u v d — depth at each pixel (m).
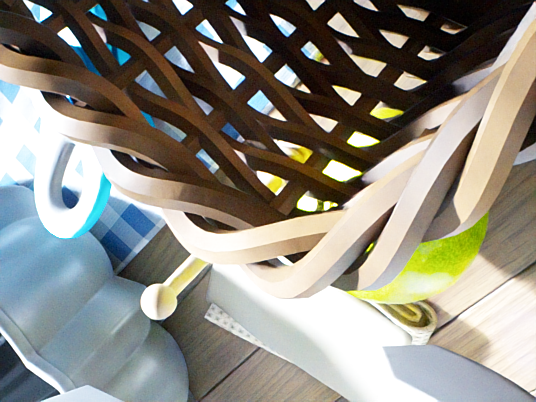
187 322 0.551
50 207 0.457
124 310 0.500
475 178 0.215
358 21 0.321
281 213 0.281
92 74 0.279
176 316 0.553
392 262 0.244
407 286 0.358
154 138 0.278
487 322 0.428
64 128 0.281
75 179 0.524
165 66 0.293
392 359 0.206
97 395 0.199
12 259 0.479
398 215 0.233
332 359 0.469
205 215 0.280
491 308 0.422
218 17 0.304
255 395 0.557
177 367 0.527
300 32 0.314
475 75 0.274
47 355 0.471
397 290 0.361
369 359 0.454
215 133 0.290
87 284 0.497
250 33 0.311
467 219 0.227
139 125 0.278
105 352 0.487
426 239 0.245
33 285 0.475
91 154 0.440
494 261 0.406
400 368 0.199
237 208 0.277
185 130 0.290
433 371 0.197
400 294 0.364
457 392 0.184
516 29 0.293
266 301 0.470
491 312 0.424
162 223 0.509
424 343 0.442
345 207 0.275
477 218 0.229
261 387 0.549
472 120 0.212
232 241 0.274
